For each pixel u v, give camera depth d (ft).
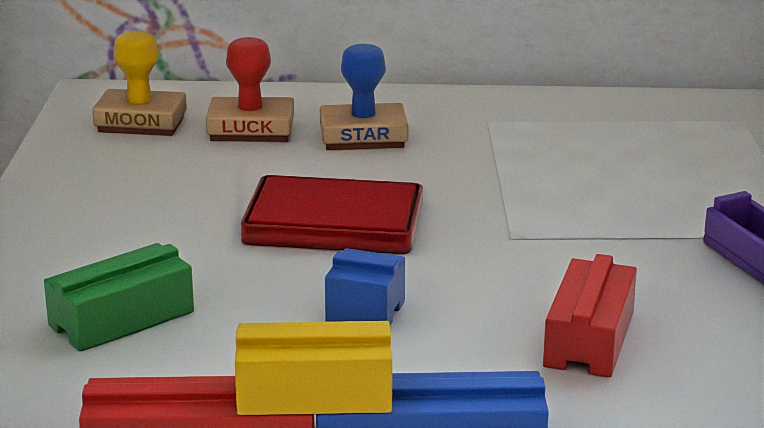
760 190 2.756
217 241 2.583
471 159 2.878
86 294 2.260
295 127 3.011
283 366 1.949
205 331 2.322
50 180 2.795
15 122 3.369
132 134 2.980
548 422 2.108
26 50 3.296
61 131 2.992
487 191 2.755
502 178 2.799
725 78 3.265
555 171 2.826
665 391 2.177
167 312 2.342
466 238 2.593
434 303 2.398
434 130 2.998
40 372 2.220
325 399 1.972
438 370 2.226
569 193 2.744
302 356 1.956
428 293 2.426
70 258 2.529
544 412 1.991
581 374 2.216
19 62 3.309
